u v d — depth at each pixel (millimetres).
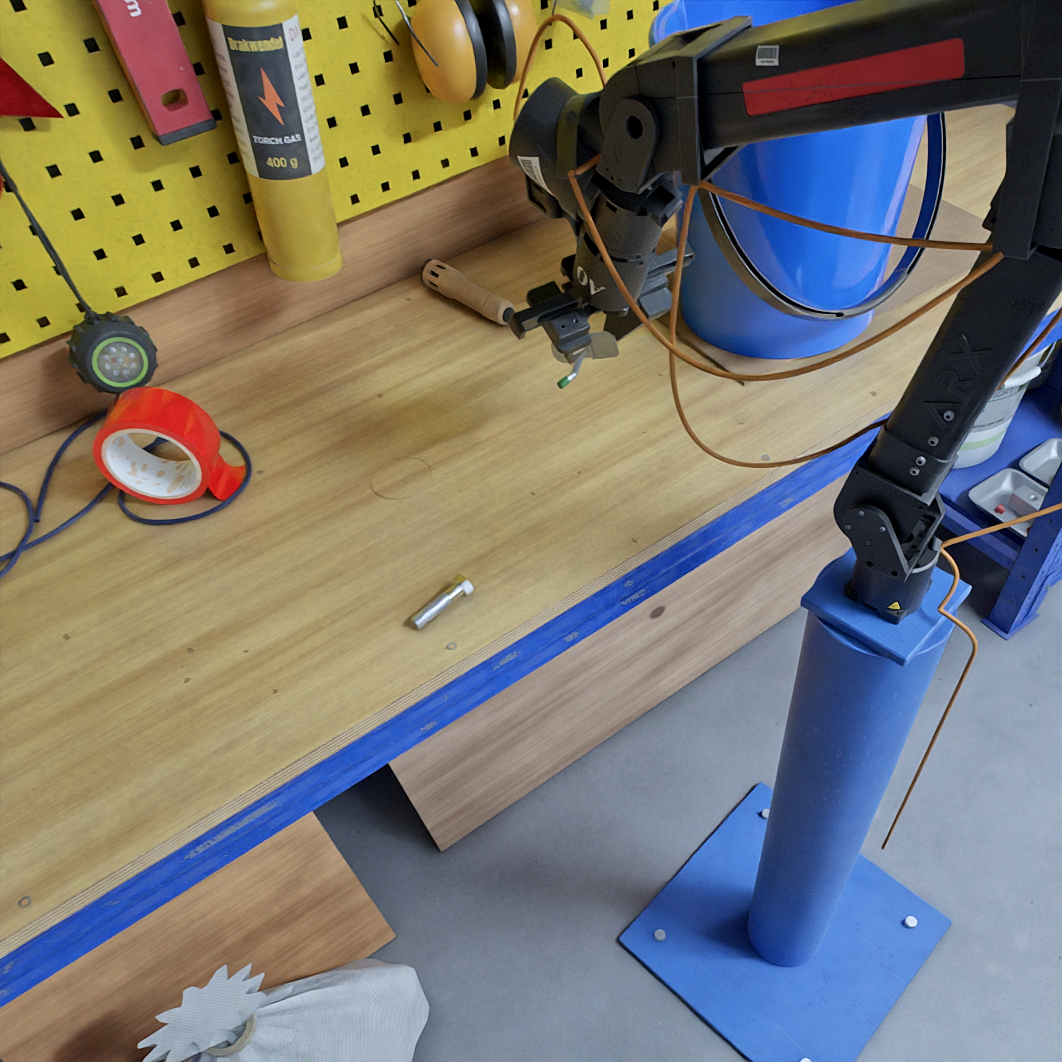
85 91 744
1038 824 1521
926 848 1510
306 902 1393
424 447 862
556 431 862
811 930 1256
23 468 888
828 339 887
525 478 824
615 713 1671
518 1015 1393
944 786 1577
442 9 812
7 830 637
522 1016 1392
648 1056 1343
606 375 911
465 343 964
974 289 488
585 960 1437
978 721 1652
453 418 886
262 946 1374
